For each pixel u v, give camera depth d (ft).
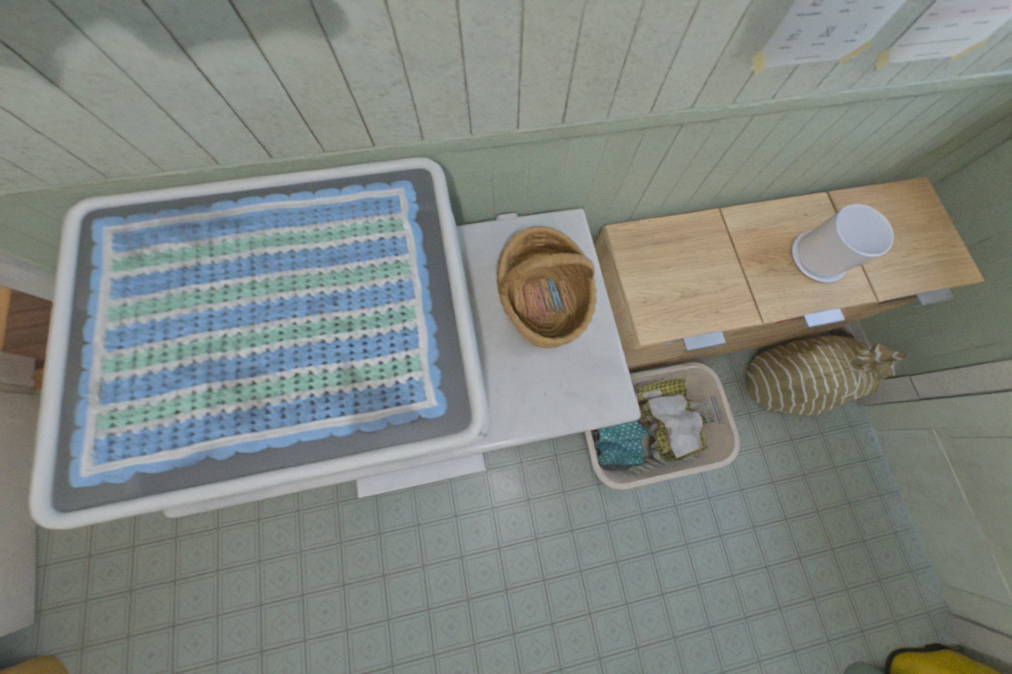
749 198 3.555
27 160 1.795
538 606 4.464
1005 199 3.583
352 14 1.490
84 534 4.391
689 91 2.196
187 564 4.371
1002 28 2.214
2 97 1.522
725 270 3.285
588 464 4.926
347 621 4.314
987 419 3.971
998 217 3.652
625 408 2.338
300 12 1.449
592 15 1.677
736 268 3.297
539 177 2.655
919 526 4.845
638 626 4.468
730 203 3.581
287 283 1.676
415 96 1.880
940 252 3.464
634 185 2.979
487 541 4.616
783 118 2.576
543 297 2.450
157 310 1.610
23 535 4.223
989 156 3.637
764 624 4.551
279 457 1.505
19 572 4.109
